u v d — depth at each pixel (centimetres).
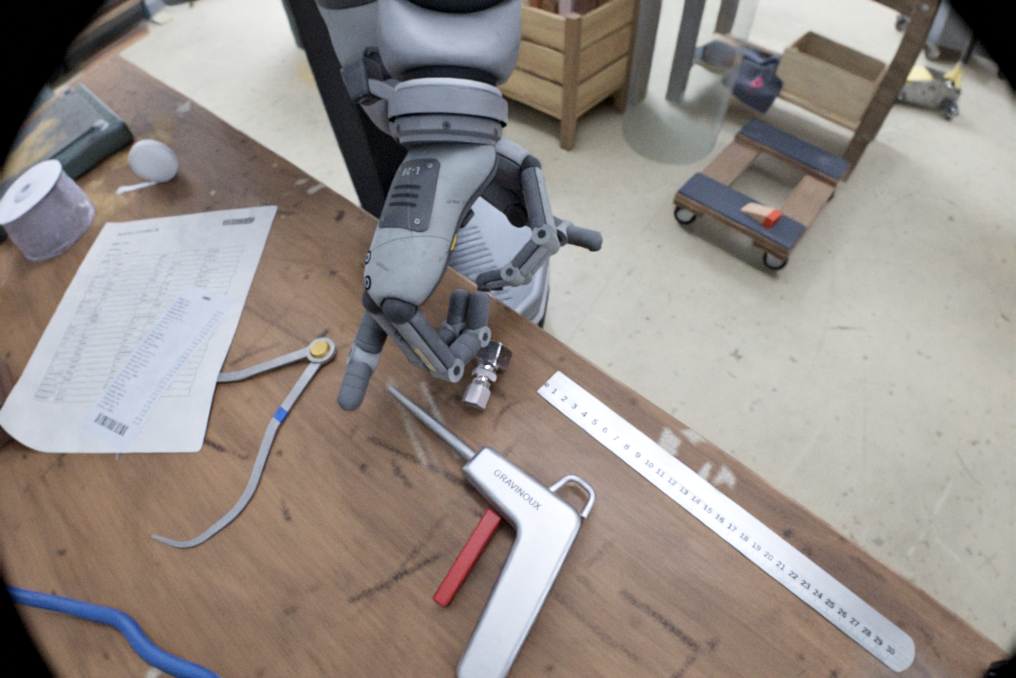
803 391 132.7
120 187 53.4
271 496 34.5
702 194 151.0
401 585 31.4
